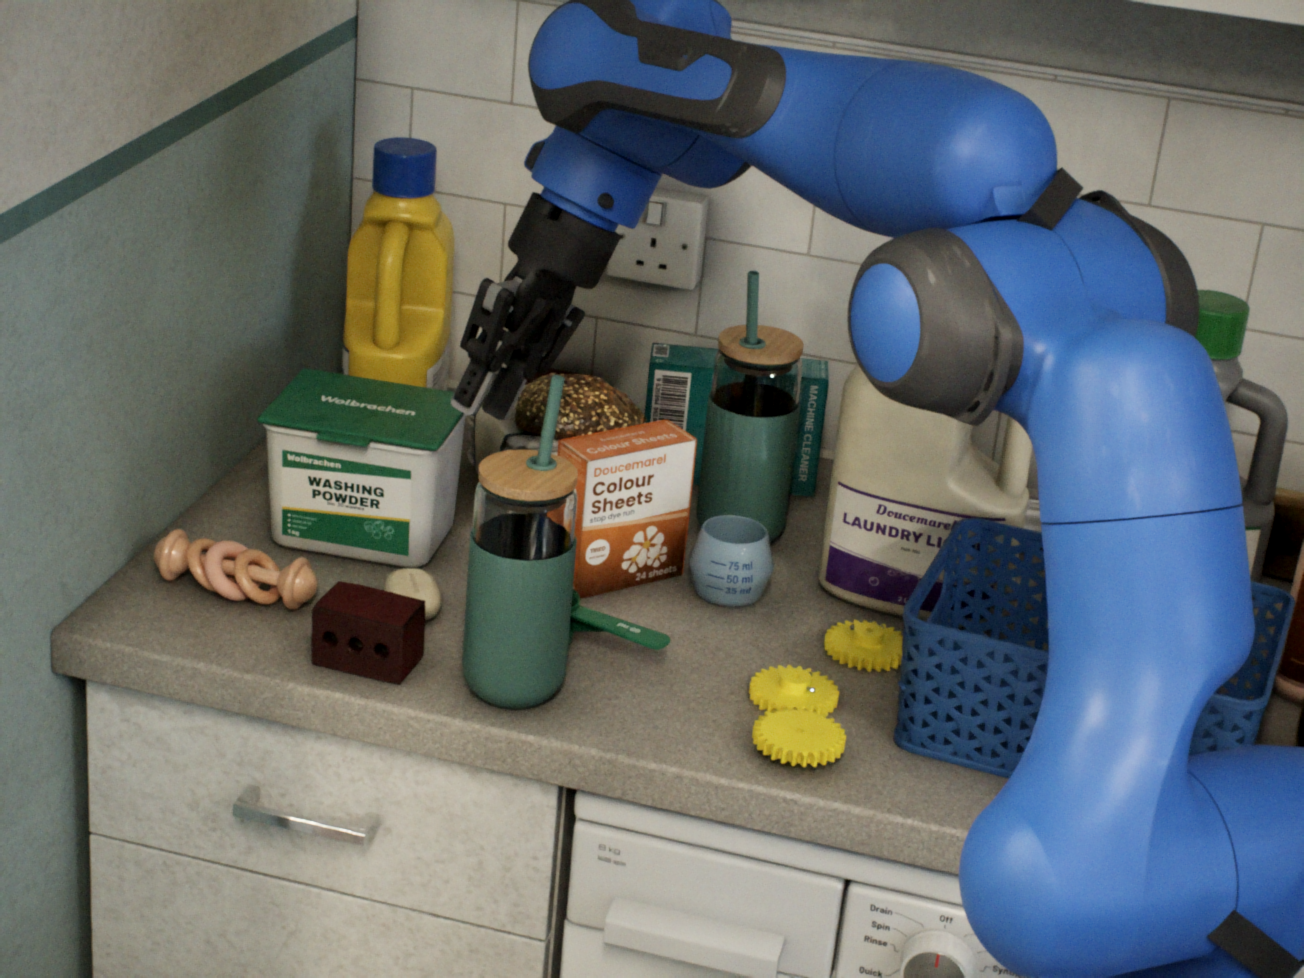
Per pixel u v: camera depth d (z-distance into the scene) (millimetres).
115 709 1856
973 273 1279
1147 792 1219
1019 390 1287
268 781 1843
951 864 1678
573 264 1720
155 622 1844
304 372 2012
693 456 1945
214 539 1982
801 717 1753
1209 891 1230
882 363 1302
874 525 1928
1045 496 1274
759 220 2170
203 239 1958
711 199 2175
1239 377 1894
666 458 1928
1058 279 1300
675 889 1770
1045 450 1272
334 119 2197
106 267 1792
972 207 1348
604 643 1873
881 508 1919
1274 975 1276
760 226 2172
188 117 1884
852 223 1449
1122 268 1327
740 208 2171
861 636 1881
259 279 2093
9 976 1866
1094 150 2059
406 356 2095
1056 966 1222
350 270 2126
